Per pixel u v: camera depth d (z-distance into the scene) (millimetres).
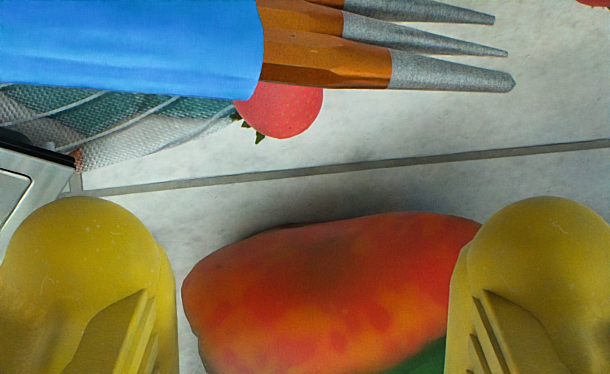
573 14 372
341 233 381
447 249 375
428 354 379
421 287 371
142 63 263
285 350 370
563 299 160
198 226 417
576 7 370
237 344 373
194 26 265
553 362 153
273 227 421
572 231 162
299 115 351
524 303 162
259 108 350
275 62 273
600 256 163
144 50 262
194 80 268
